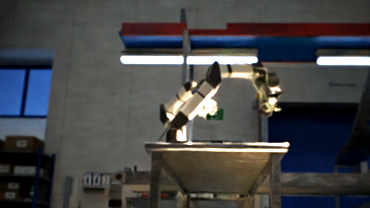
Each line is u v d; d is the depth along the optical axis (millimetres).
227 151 1476
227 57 3298
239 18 6706
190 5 6787
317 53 3300
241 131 6245
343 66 6456
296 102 5928
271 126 6201
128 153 6210
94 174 6050
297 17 6683
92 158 6206
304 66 6474
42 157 6064
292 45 3262
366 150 4332
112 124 6327
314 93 5937
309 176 2791
